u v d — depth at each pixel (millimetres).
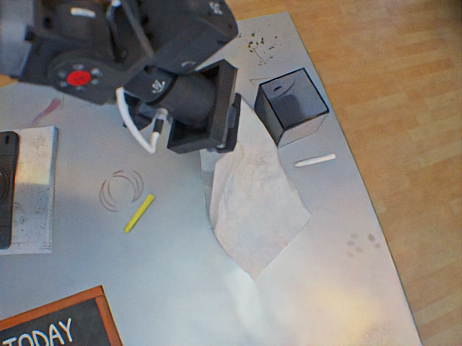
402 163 1521
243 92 563
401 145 1545
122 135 532
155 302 469
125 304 466
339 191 528
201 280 482
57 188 503
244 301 477
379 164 1513
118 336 447
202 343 458
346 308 482
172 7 258
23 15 202
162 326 461
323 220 515
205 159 528
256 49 587
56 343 439
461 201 1491
